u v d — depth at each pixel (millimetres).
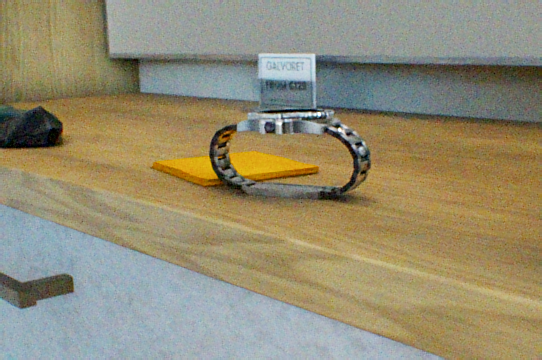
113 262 563
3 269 714
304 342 422
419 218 401
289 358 433
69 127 823
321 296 360
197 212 429
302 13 889
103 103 1077
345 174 523
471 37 731
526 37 690
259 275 391
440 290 309
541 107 747
